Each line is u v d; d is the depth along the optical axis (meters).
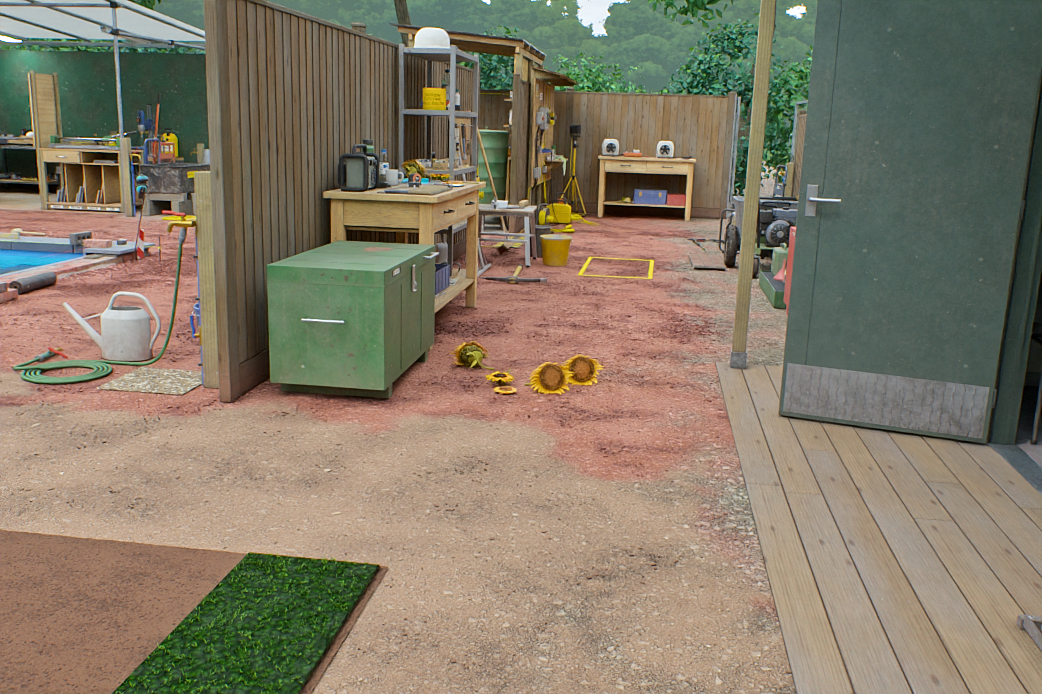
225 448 3.717
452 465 3.616
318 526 3.031
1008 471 3.735
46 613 2.441
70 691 2.113
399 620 2.475
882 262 4.054
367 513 3.144
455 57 6.566
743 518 3.207
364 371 4.326
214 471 3.474
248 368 4.477
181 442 3.772
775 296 7.071
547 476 3.528
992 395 3.984
